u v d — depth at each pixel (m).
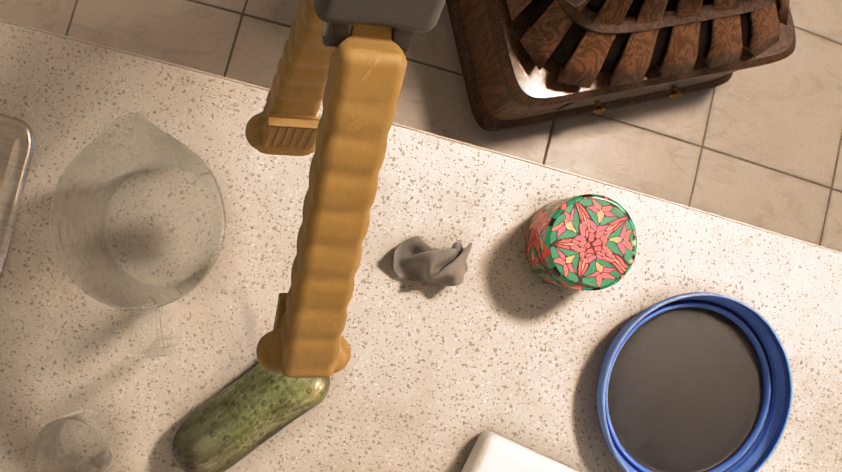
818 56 1.818
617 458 0.768
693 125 1.774
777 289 0.829
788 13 1.422
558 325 0.799
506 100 1.525
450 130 1.706
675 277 0.815
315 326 0.461
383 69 0.380
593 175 1.742
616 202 0.736
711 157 1.777
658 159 1.761
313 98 0.539
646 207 0.813
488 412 0.788
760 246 0.828
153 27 1.635
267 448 0.761
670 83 1.561
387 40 0.388
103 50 0.751
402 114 1.694
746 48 1.454
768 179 1.794
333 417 0.770
